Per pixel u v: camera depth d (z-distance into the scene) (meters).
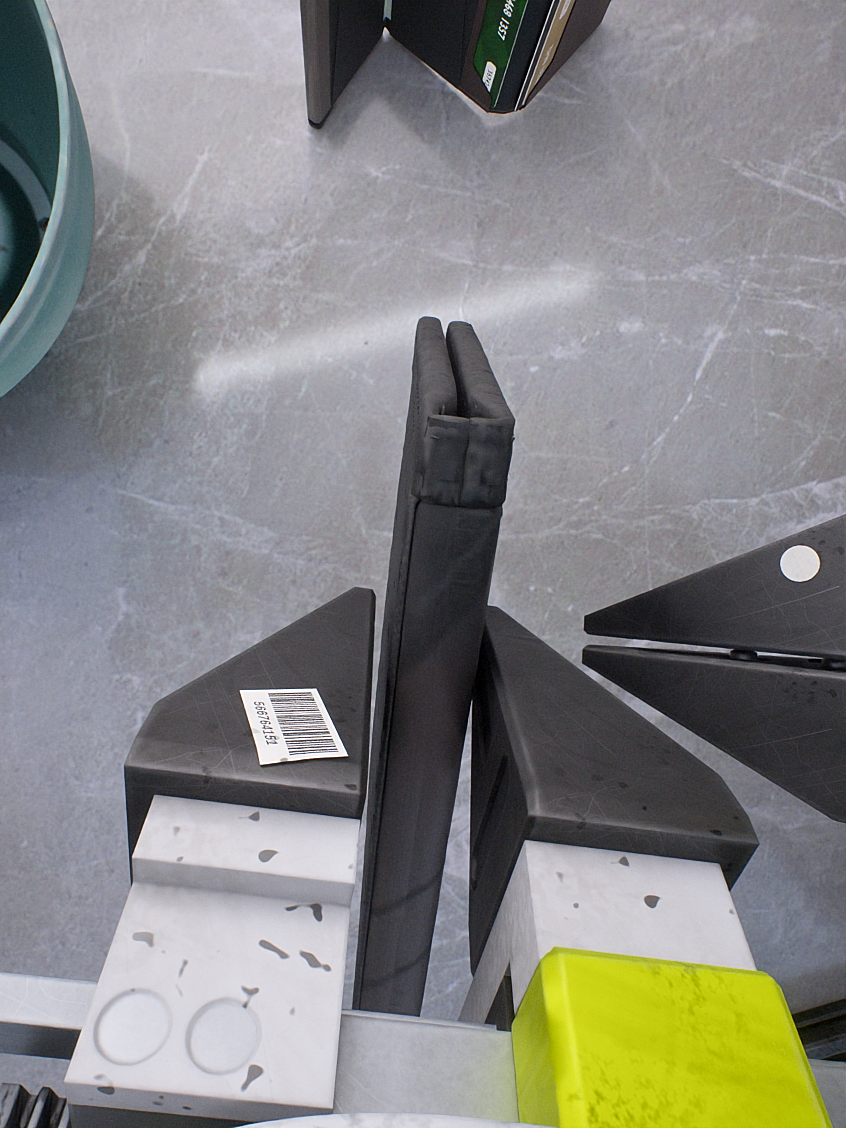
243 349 0.301
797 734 0.144
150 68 0.289
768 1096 0.065
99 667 0.309
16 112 0.264
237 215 0.297
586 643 0.324
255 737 0.091
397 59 0.296
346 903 0.083
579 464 0.317
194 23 0.289
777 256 0.315
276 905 0.083
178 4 0.288
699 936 0.083
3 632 0.305
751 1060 0.067
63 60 0.191
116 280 0.295
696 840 0.089
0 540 0.301
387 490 0.311
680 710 0.157
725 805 0.093
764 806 0.338
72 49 0.286
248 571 0.310
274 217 0.298
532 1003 0.074
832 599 0.141
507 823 0.097
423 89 0.298
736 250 0.313
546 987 0.071
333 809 0.088
